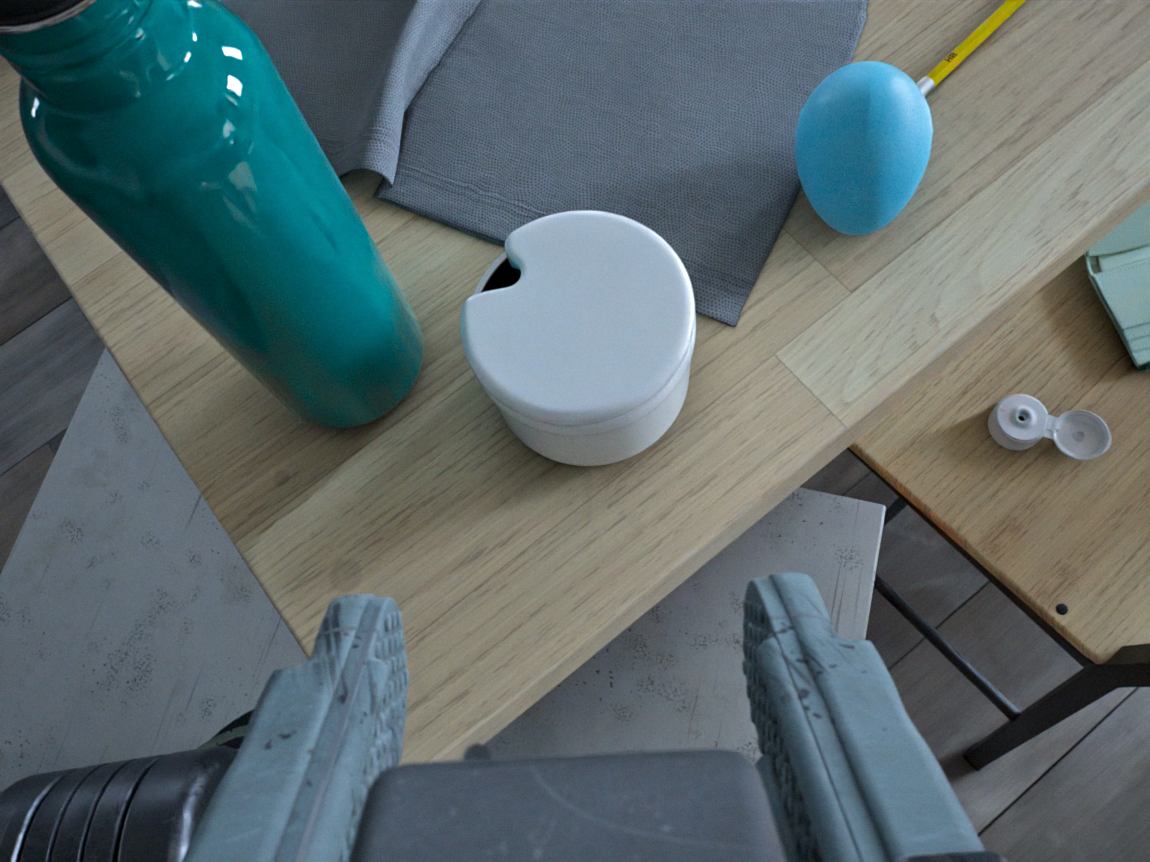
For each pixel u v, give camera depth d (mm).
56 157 261
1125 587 659
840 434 417
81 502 659
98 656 619
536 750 571
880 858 107
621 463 421
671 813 71
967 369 727
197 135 261
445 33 512
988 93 470
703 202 462
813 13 495
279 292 324
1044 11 484
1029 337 731
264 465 438
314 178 311
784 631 151
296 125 297
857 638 575
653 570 403
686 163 470
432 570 412
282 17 532
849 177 408
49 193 507
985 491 693
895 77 411
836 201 415
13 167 516
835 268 444
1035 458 698
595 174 473
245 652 610
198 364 460
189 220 278
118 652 618
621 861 67
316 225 318
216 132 263
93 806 339
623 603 399
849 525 600
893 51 485
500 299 378
